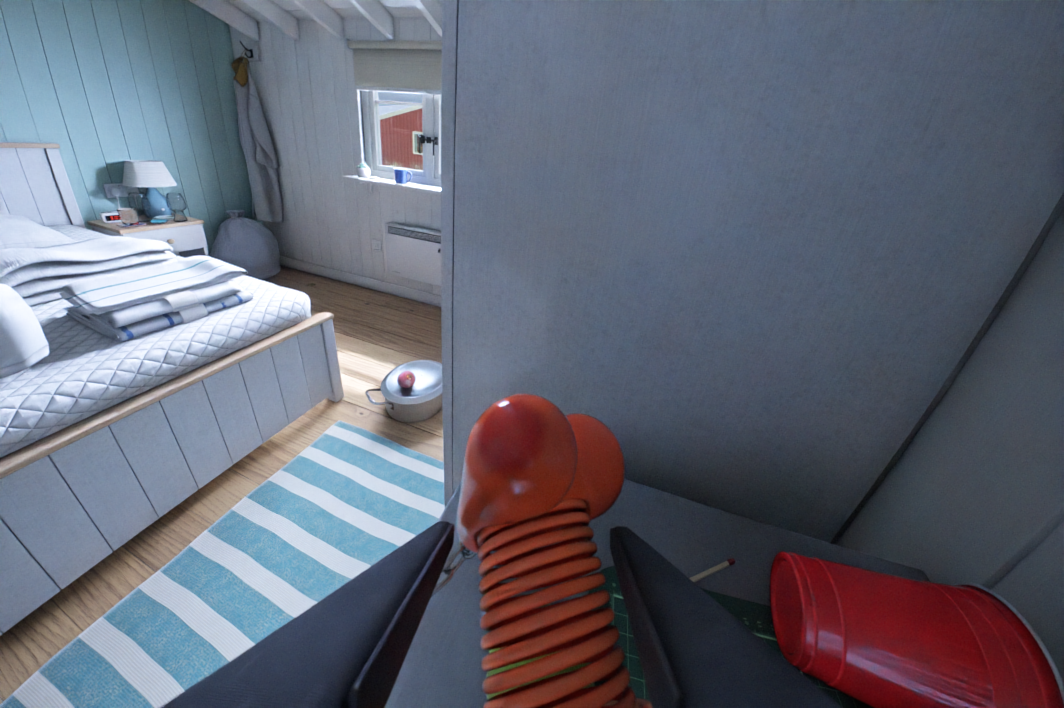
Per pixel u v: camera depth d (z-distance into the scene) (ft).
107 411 2.311
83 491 2.202
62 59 4.827
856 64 0.751
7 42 4.241
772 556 0.852
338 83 6.627
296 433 3.947
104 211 5.733
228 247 7.140
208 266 3.464
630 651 0.637
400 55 6.015
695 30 0.822
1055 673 0.440
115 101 5.553
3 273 2.653
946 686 0.480
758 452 1.162
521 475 0.213
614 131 0.957
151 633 2.122
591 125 0.969
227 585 2.470
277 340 3.479
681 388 1.167
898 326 0.905
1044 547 0.633
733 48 0.812
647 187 0.982
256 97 7.040
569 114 0.977
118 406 2.370
